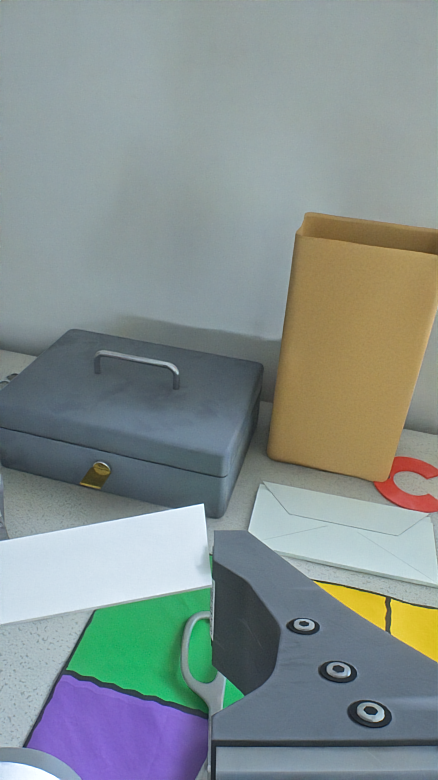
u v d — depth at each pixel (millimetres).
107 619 446
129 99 608
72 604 119
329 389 563
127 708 384
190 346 748
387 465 590
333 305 517
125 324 758
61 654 419
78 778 50
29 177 685
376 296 501
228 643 121
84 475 562
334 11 519
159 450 519
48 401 554
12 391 565
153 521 159
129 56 586
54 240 721
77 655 418
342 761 65
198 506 165
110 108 618
